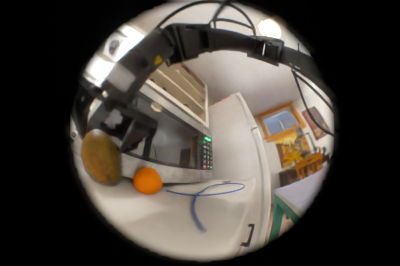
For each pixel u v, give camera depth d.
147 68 0.059
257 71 0.773
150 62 0.055
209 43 0.078
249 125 0.531
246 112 0.569
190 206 0.074
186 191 0.149
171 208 0.060
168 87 0.533
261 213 0.180
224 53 0.655
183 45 0.072
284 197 0.066
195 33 0.057
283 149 0.934
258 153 0.392
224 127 0.657
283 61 0.068
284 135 1.006
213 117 0.809
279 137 1.079
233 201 0.084
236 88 1.125
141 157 0.136
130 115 0.081
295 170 0.429
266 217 0.142
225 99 0.809
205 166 0.313
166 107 0.245
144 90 0.181
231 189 0.161
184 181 0.206
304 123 0.674
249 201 0.071
